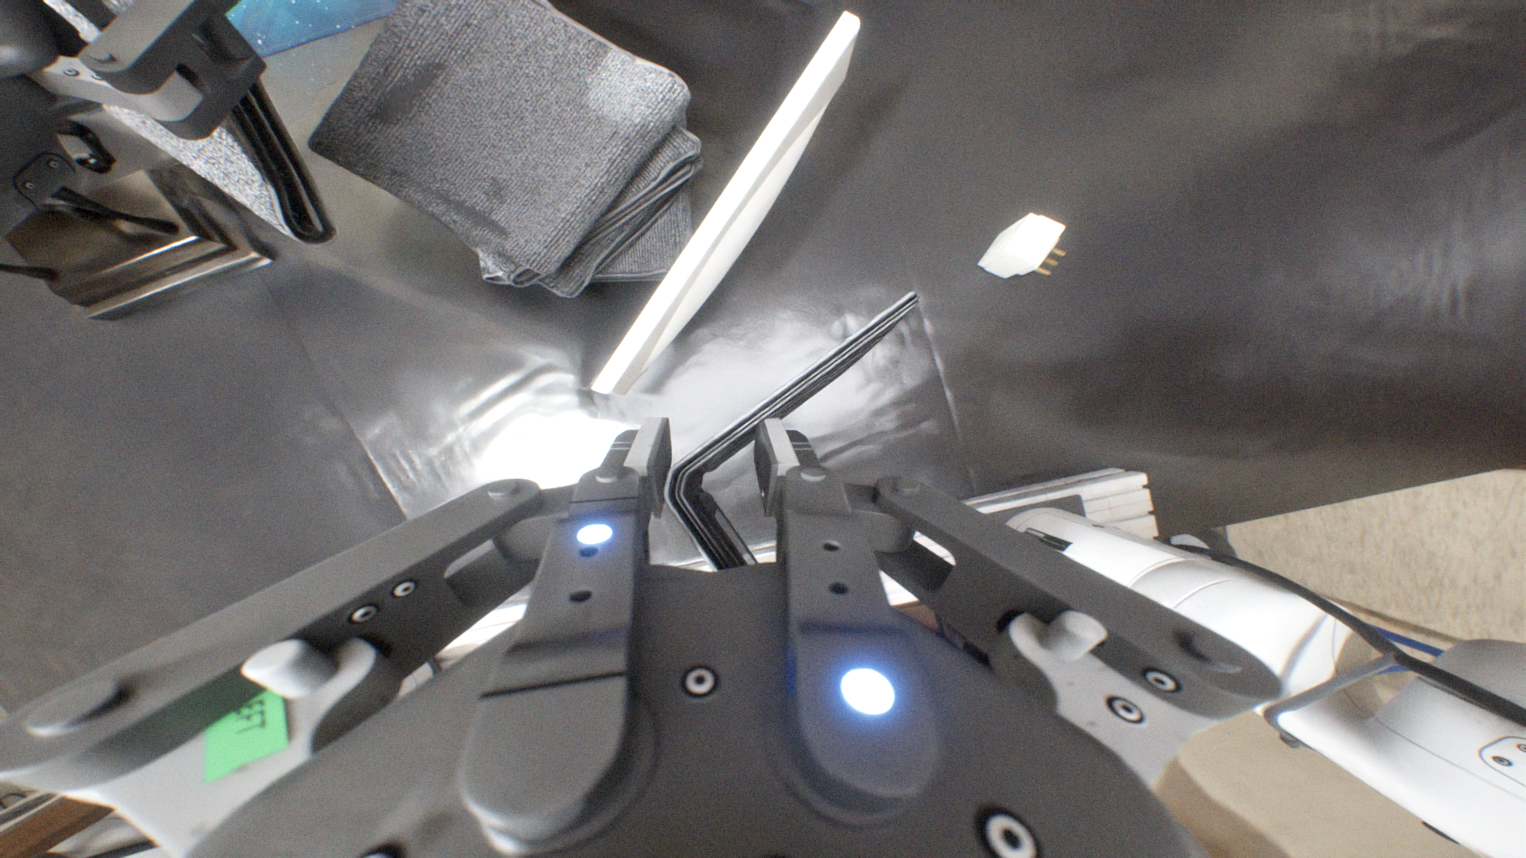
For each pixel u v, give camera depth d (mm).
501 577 78
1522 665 152
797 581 52
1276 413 445
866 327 115
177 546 473
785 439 107
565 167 290
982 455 454
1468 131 390
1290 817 852
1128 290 418
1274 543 1218
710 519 135
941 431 448
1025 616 61
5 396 437
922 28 371
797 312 422
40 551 474
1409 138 391
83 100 134
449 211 293
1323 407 444
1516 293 420
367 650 52
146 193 362
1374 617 1058
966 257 411
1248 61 377
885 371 435
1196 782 951
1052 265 391
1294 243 410
